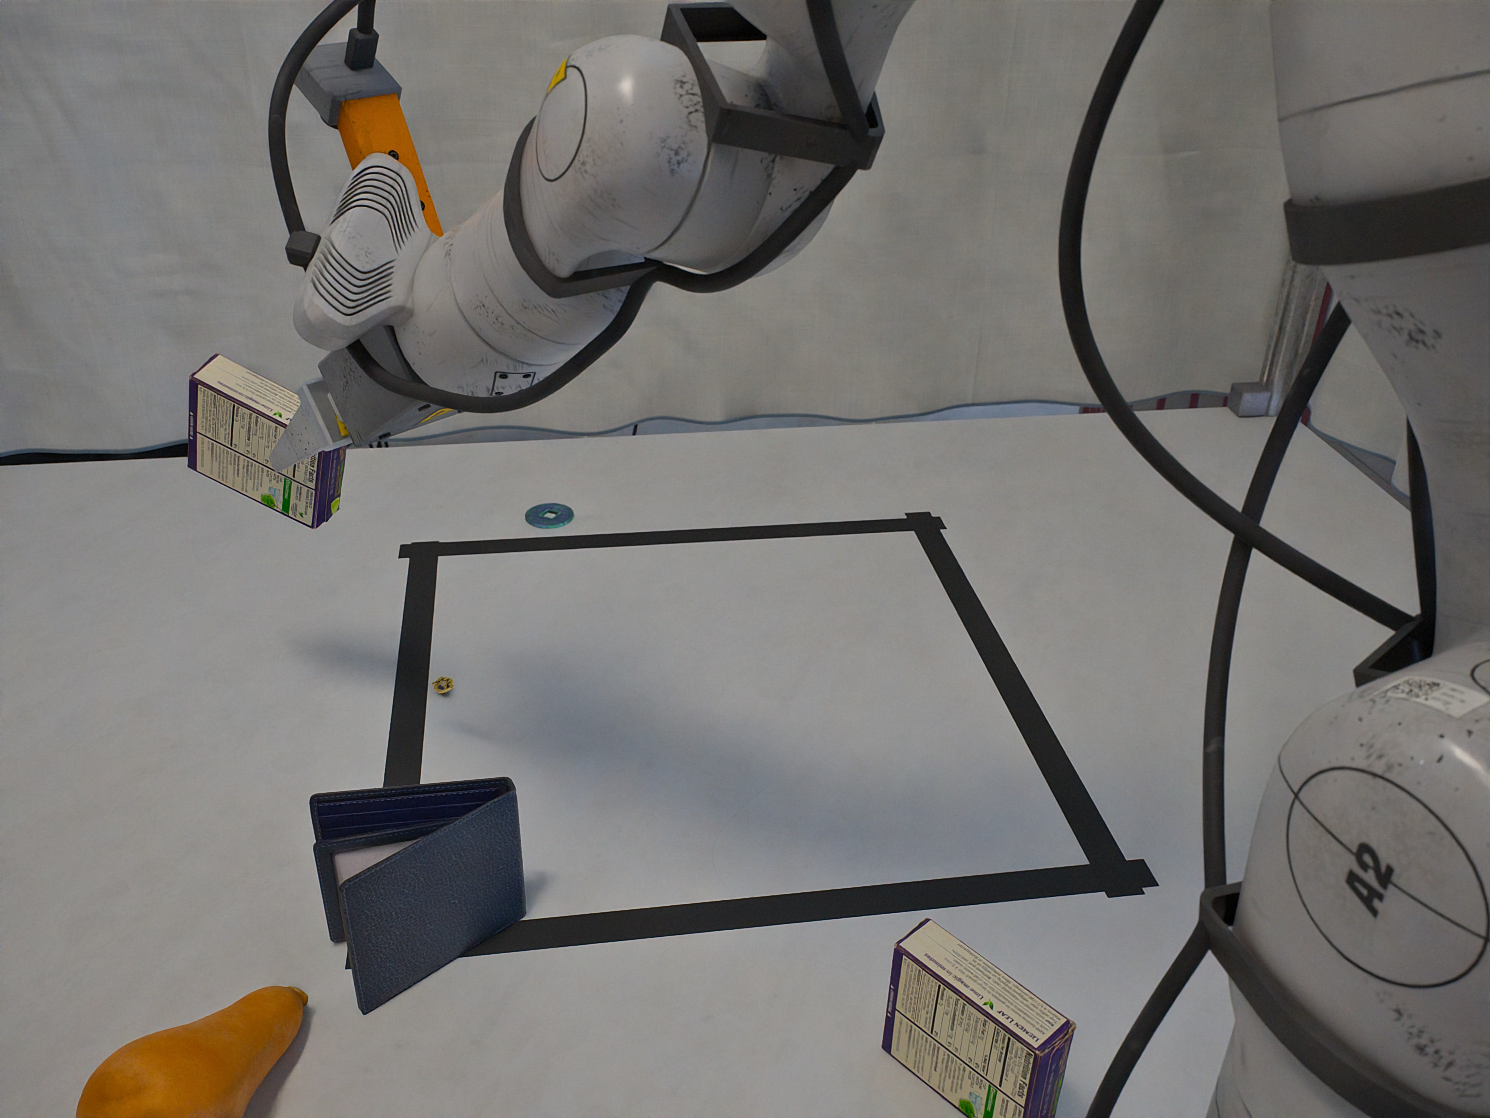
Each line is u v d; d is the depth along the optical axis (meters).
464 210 1.168
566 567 1.060
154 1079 0.565
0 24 1.028
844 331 1.265
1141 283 1.293
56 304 1.141
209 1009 0.678
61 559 1.052
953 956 0.624
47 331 1.152
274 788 0.824
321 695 0.907
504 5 1.080
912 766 0.857
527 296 0.506
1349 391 1.270
